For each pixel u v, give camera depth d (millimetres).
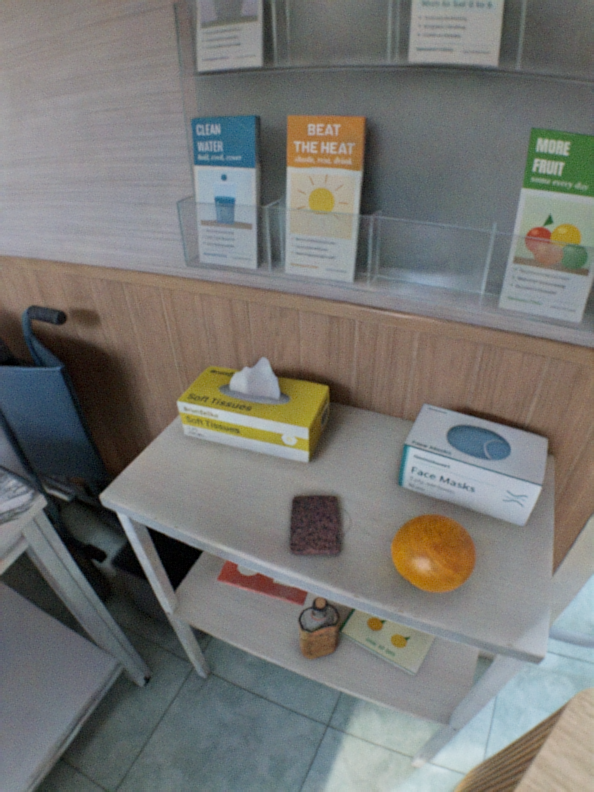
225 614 886
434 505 634
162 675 1142
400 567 523
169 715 1052
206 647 1212
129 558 1224
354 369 789
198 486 677
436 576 494
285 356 834
